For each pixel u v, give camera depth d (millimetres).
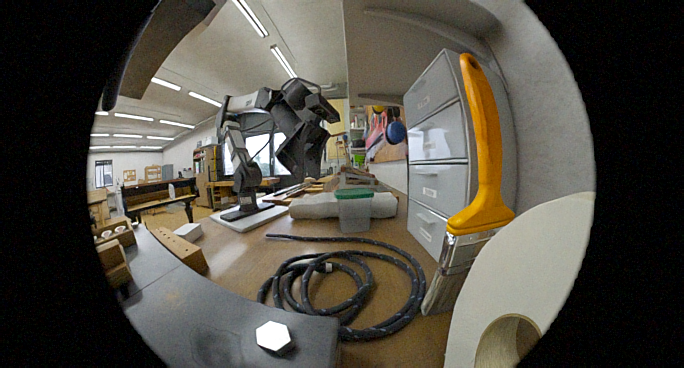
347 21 143
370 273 155
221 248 199
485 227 68
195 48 776
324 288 142
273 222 363
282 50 1648
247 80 2229
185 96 1726
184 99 1803
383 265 181
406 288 128
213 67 1416
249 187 397
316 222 369
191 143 3772
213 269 136
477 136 72
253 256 196
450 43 143
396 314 89
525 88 59
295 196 706
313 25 1223
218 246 203
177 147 3883
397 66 265
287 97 296
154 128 1988
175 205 3258
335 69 2407
